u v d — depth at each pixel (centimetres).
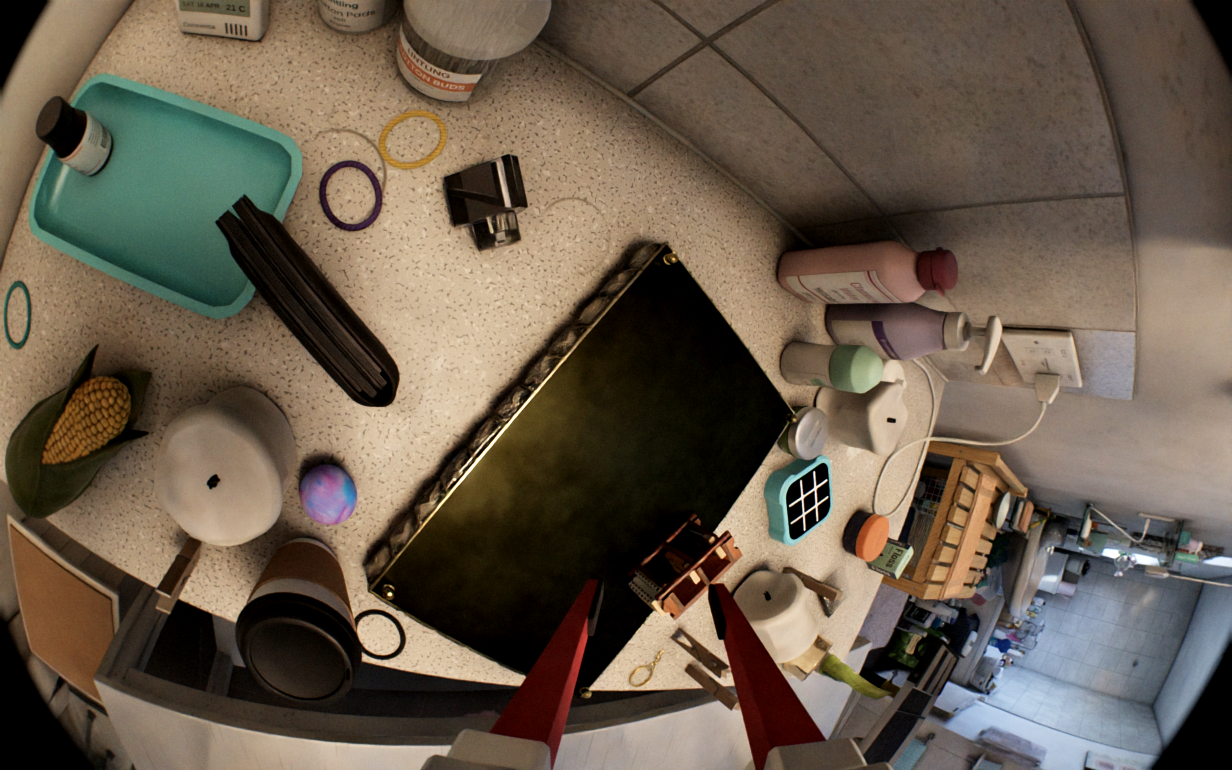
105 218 16.9
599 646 32.9
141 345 19.5
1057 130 17.7
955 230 31.9
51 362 15.2
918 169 28.0
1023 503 115.9
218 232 21.4
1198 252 15.5
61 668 26.3
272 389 24.2
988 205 27.2
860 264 34.6
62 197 14.4
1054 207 23.0
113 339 18.3
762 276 42.0
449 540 27.2
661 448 34.2
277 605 16.3
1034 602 285.1
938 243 34.7
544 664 10.3
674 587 32.9
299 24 22.2
